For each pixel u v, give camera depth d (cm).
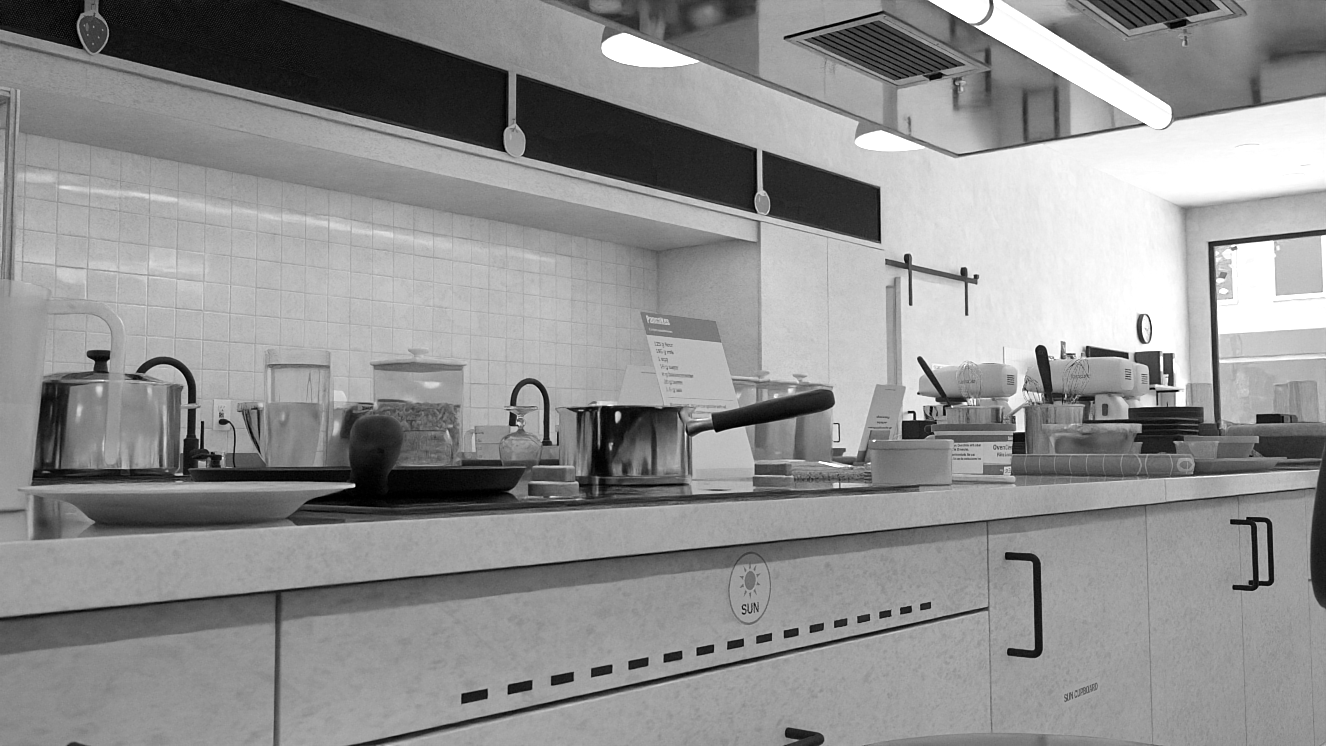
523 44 595.9
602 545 77.8
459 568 68.9
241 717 61.2
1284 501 209.3
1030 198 1037.5
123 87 375.8
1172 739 162.3
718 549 90.8
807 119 783.0
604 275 632.1
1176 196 1281.5
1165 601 162.7
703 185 590.0
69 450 179.3
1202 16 317.6
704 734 88.6
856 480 152.7
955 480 141.8
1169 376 1218.9
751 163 620.0
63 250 424.4
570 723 78.4
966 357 921.3
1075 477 164.9
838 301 675.0
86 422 180.0
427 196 521.5
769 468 109.4
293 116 420.8
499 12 584.8
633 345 646.6
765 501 91.3
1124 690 150.2
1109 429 203.4
